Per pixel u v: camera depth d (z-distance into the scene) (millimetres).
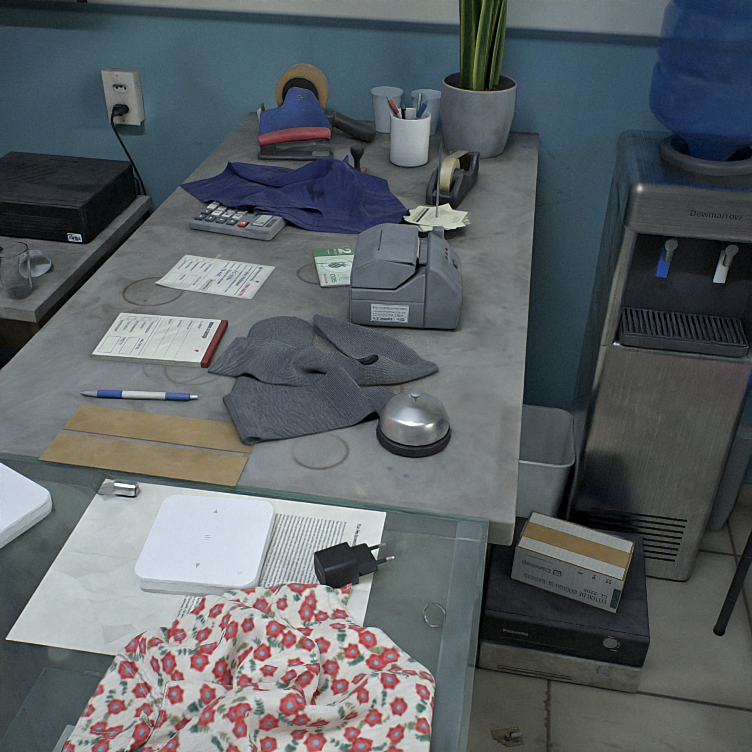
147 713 675
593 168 1874
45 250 1793
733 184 1549
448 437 962
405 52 1810
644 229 1586
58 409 1008
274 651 687
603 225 1941
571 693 1804
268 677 671
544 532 1811
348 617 758
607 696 1799
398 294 1138
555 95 1804
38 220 1798
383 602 965
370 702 672
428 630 977
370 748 652
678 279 1741
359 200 1490
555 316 2088
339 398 1018
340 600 772
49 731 1216
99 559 813
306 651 694
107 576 796
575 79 1780
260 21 1828
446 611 761
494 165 1690
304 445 961
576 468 1928
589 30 1724
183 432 974
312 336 1146
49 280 1686
